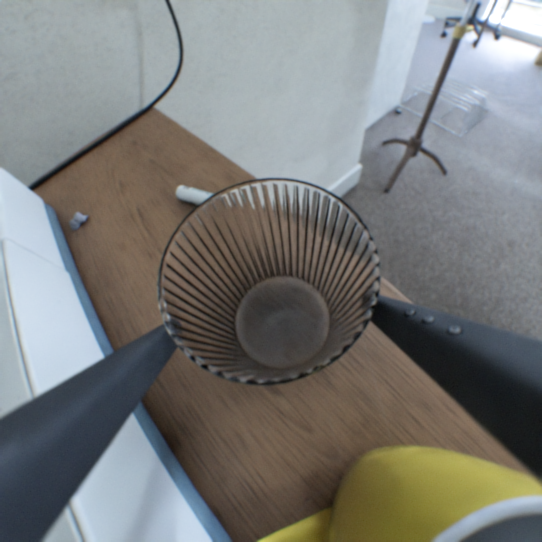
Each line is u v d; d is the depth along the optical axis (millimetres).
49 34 236
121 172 279
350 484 84
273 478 126
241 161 617
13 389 88
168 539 82
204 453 136
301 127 674
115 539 67
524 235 934
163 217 231
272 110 564
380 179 1182
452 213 1038
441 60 1758
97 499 73
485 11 1944
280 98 553
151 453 116
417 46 1928
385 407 136
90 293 202
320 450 130
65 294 160
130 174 273
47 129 299
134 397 58
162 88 372
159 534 81
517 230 951
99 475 81
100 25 262
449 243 971
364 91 745
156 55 331
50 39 240
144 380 65
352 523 60
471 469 54
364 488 71
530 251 896
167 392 157
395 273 946
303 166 815
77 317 154
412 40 1087
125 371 57
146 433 128
